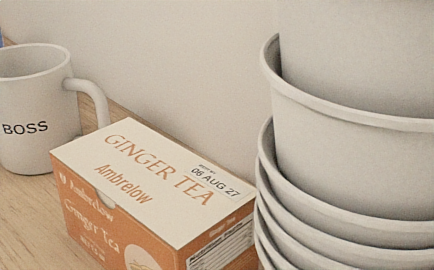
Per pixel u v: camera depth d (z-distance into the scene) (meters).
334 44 0.126
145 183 0.286
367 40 0.120
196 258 0.254
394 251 0.144
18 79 0.369
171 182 0.287
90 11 0.514
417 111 0.127
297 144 0.151
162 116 0.483
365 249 0.145
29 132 0.394
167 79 0.451
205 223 0.255
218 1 0.361
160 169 0.299
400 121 0.122
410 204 0.142
